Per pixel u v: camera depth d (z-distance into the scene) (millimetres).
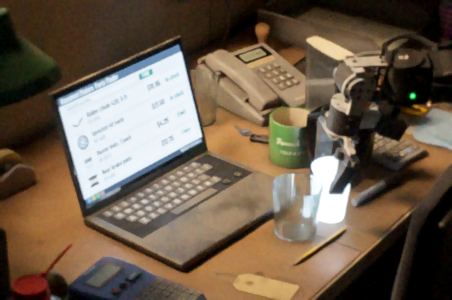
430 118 2429
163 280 1825
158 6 2552
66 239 2005
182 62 2206
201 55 2691
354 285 2390
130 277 1825
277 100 2392
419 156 2283
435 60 1943
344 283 1949
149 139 2148
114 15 2434
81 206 2032
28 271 1833
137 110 2124
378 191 2154
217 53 2455
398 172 2194
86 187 2038
